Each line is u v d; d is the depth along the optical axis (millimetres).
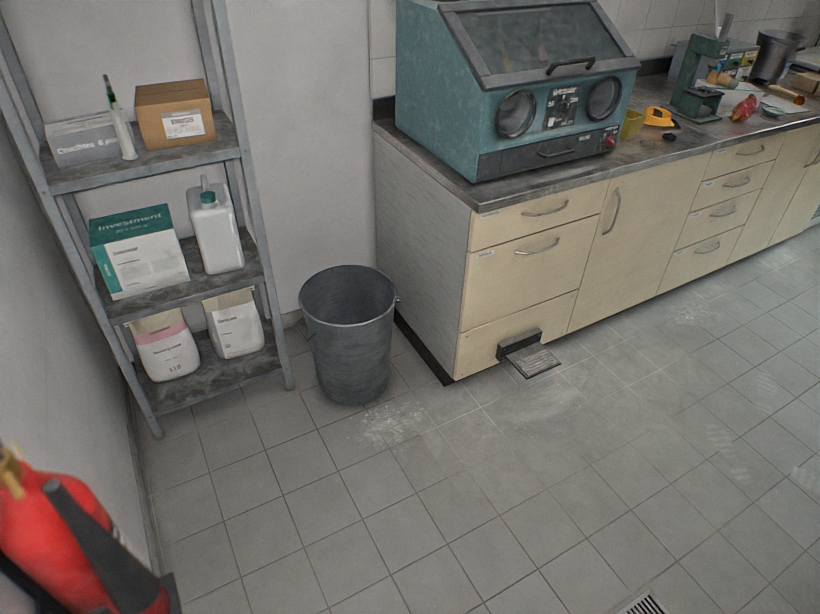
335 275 1965
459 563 1555
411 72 1646
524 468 1813
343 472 1787
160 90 1402
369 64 1815
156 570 1450
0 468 548
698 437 1923
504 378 2136
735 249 2560
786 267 2802
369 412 1988
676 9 2359
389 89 1904
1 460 552
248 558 1549
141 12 1401
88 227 1669
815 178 2565
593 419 1983
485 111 1399
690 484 1770
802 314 2492
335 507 1686
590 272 2002
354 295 2037
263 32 1590
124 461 1584
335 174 2013
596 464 1830
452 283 1758
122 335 1960
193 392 1862
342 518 1658
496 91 1378
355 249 2280
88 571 658
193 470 1774
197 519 1638
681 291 2611
